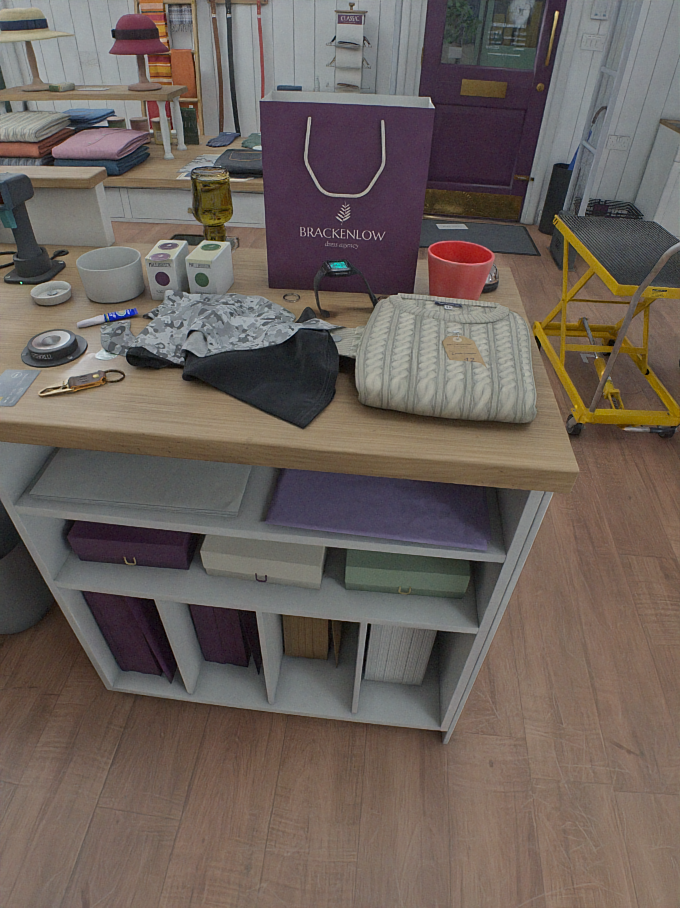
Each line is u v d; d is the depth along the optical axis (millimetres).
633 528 1796
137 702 1319
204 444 670
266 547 954
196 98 3563
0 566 1274
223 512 832
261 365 742
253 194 2050
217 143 2438
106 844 1085
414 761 1236
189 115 2375
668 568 1672
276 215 896
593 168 3040
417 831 1126
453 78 3531
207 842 1099
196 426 679
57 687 1337
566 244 2256
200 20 3443
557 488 658
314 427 684
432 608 954
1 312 896
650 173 3658
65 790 1159
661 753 1251
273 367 749
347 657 1326
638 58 3326
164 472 889
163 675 1275
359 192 863
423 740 1272
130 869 1054
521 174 3878
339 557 1033
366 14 3343
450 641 1190
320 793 1180
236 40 3504
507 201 4011
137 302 930
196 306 813
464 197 4026
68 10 3452
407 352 728
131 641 1173
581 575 1647
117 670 1269
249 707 1232
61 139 2144
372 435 676
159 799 1157
